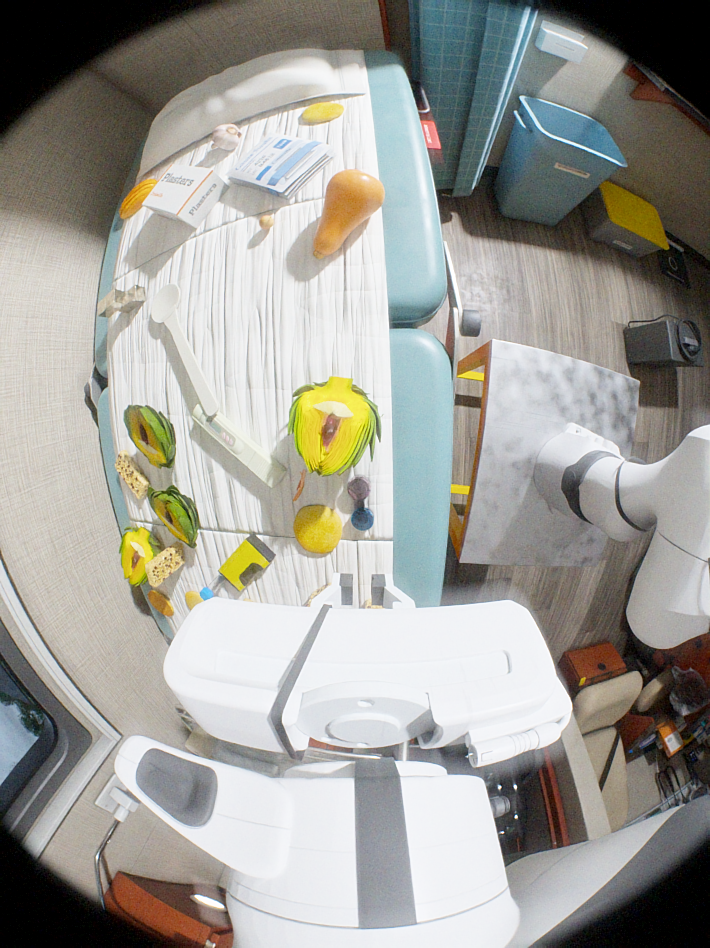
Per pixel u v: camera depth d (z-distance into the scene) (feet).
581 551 1.689
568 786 1.821
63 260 0.755
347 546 1.218
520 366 1.444
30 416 0.865
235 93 0.404
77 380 1.196
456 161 1.648
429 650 0.391
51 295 0.785
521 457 1.588
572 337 2.933
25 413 0.824
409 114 0.595
